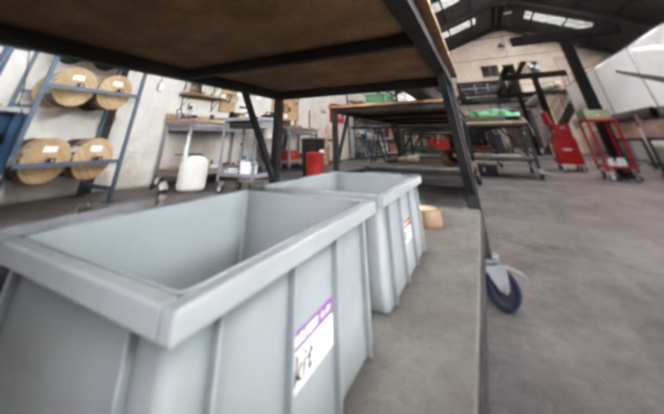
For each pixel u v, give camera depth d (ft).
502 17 52.630
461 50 60.722
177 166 14.700
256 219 1.791
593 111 16.021
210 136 16.912
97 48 3.282
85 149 9.734
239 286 0.680
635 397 2.266
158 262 1.334
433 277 1.924
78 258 0.795
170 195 10.803
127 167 12.656
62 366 0.671
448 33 54.206
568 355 2.711
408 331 1.377
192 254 1.485
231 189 12.149
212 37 2.989
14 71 10.168
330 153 29.546
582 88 18.248
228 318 0.684
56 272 0.750
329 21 2.593
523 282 4.116
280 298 0.845
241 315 0.717
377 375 1.118
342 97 35.603
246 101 5.339
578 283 4.086
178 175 11.849
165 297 0.591
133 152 13.010
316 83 5.357
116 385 0.560
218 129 14.972
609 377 2.458
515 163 26.385
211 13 2.429
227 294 0.648
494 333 3.023
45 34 2.901
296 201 1.715
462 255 2.295
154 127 14.110
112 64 3.391
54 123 10.809
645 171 19.282
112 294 0.633
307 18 2.530
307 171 14.894
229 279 0.669
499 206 8.931
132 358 0.589
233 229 1.745
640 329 3.085
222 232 1.672
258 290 0.729
